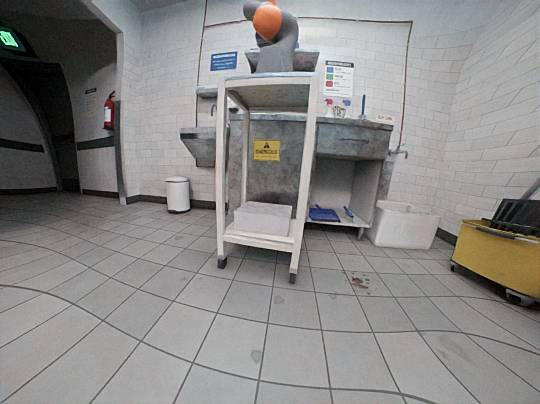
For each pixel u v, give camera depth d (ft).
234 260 3.057
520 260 1.798
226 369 1.253
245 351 1.451
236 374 1.217
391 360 1.274
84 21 4.956
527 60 2.827
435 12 3.461
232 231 2.653
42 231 3.066
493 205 2.916
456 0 3.385
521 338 1.495
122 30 4.146
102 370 1.020
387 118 4.481
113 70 5.315
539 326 1.662
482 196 3.137
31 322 1.309
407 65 3.910
